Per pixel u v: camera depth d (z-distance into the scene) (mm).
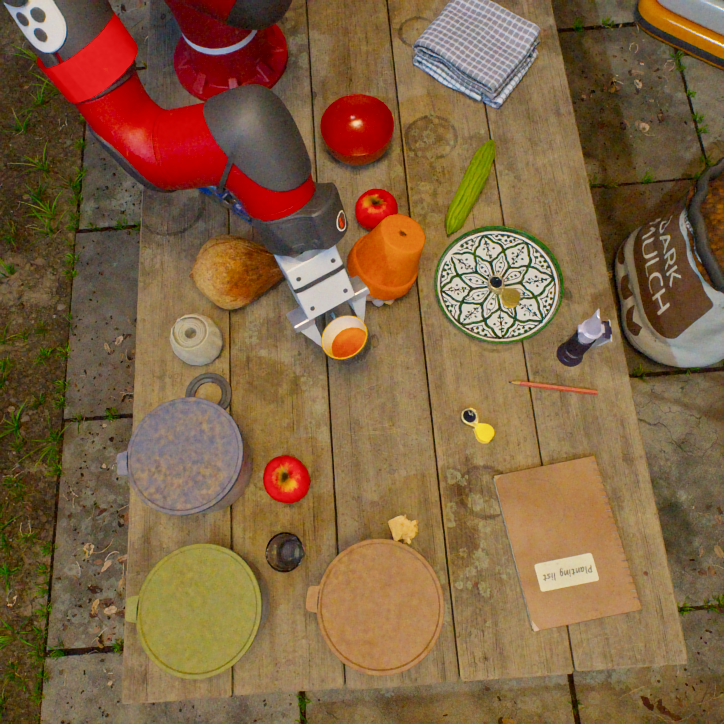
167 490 823
